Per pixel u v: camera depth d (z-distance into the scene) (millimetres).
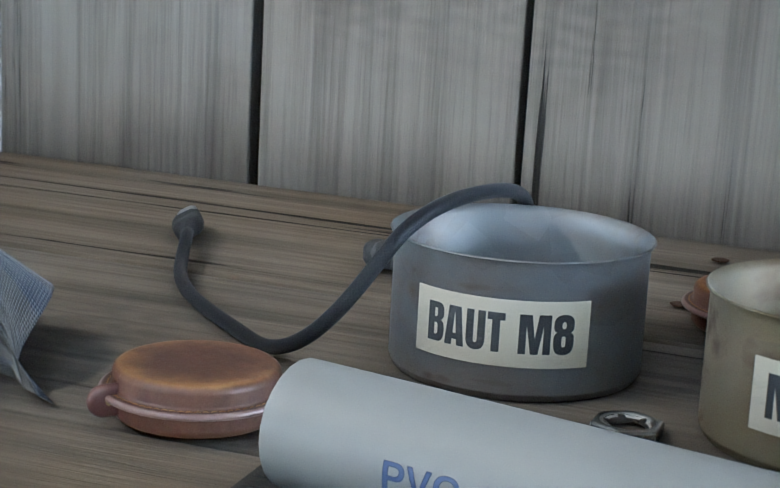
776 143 933
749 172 941
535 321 651
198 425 594
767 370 595
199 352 630
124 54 1059
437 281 662
